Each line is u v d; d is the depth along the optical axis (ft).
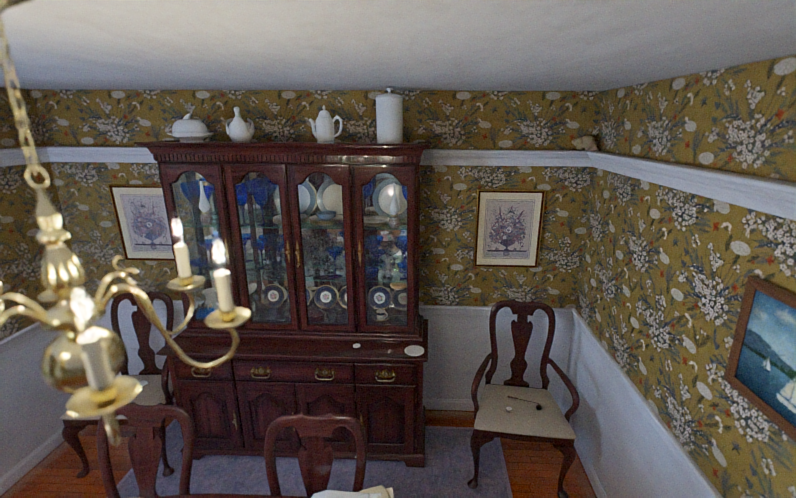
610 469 7.593
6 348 8.097
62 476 8.468
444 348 10.017
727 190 4.568
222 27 2.903
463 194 8.875
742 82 4.524
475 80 6.347
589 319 8.687
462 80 6.357
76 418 8.013
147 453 5.449
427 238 9.200
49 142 8.871
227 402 8.367
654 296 6.212
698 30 2.915
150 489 5.492
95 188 9.140
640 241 6.648
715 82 4.954
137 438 5.453
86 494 8.062
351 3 2.305
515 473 8.601
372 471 8.599
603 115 8.147
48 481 8.348
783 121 3.991
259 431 8.562
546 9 2.404
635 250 6.804
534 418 7.889
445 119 8.428
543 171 8.667
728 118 4.728
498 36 3.151
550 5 2.322
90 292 9.918
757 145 4.303
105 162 8.956
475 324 9.792
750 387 4.286
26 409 8.561
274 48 3.712
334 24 2.797
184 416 5.419
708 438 4.977
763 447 4.166
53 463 8.789
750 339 4.281
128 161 8.866
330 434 5.266
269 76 5.954
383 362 8.030
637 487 6.619
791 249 3.881
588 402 8.670
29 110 8.523
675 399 5.648
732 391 4.600
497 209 8.881
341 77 6.033
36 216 2.144
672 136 5.816
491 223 8.983
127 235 9.385
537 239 9.040
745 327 4.330
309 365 8.033
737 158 4.580
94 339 1.747
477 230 9.015
